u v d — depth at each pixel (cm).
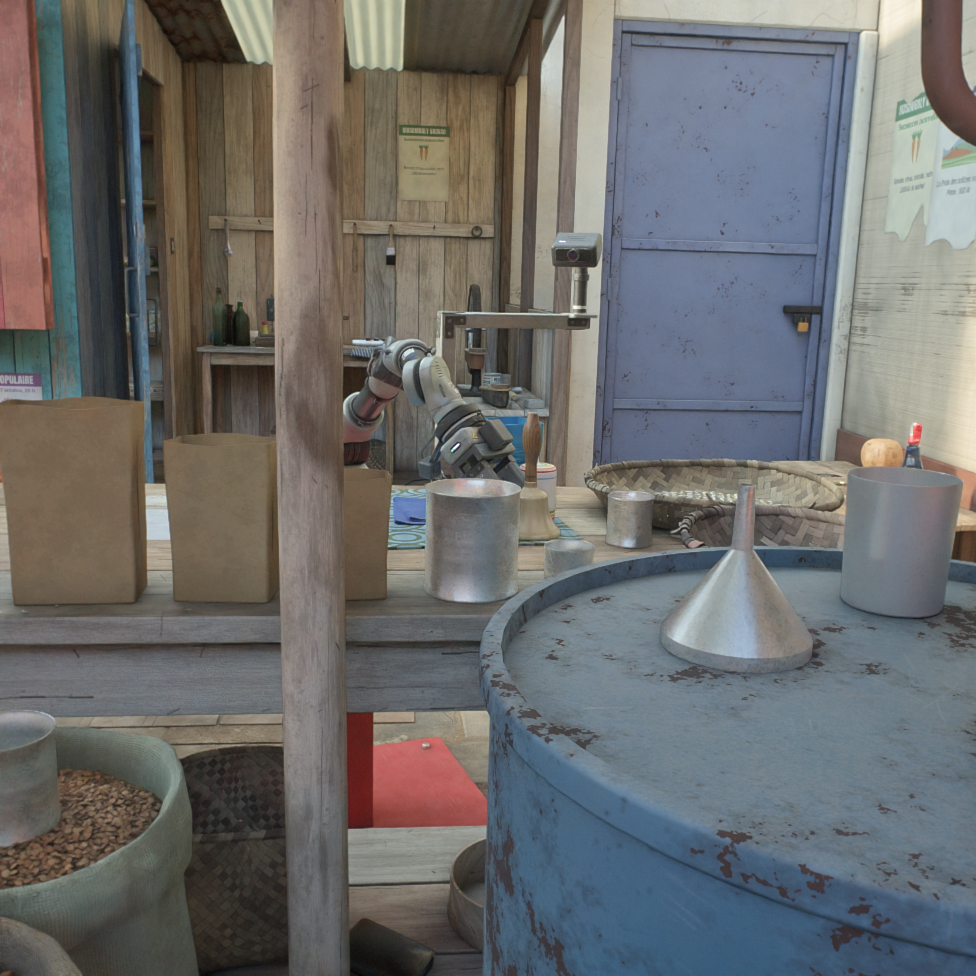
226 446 98.8
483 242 576.0
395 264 567.4
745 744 55.7
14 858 75.8
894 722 59.1
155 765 89.0
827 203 407.3
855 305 410.5
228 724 254.2
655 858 46.8
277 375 86.6
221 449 98.9
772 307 415.0
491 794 63.5
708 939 45.4
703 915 45.4
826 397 421.0
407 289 577.3
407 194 566.3
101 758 92.5
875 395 393.1
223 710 104.2
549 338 431.9
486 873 66.8
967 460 330.0
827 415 420.9
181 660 102.7
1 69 329.2
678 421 420.9
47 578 99.6
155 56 482.2
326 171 82.4
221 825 150.4
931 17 40.1
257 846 125.7
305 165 81.7
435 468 140.2
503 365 585.4
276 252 84.6
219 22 492.7
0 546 121.0
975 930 38.8
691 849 44.4
